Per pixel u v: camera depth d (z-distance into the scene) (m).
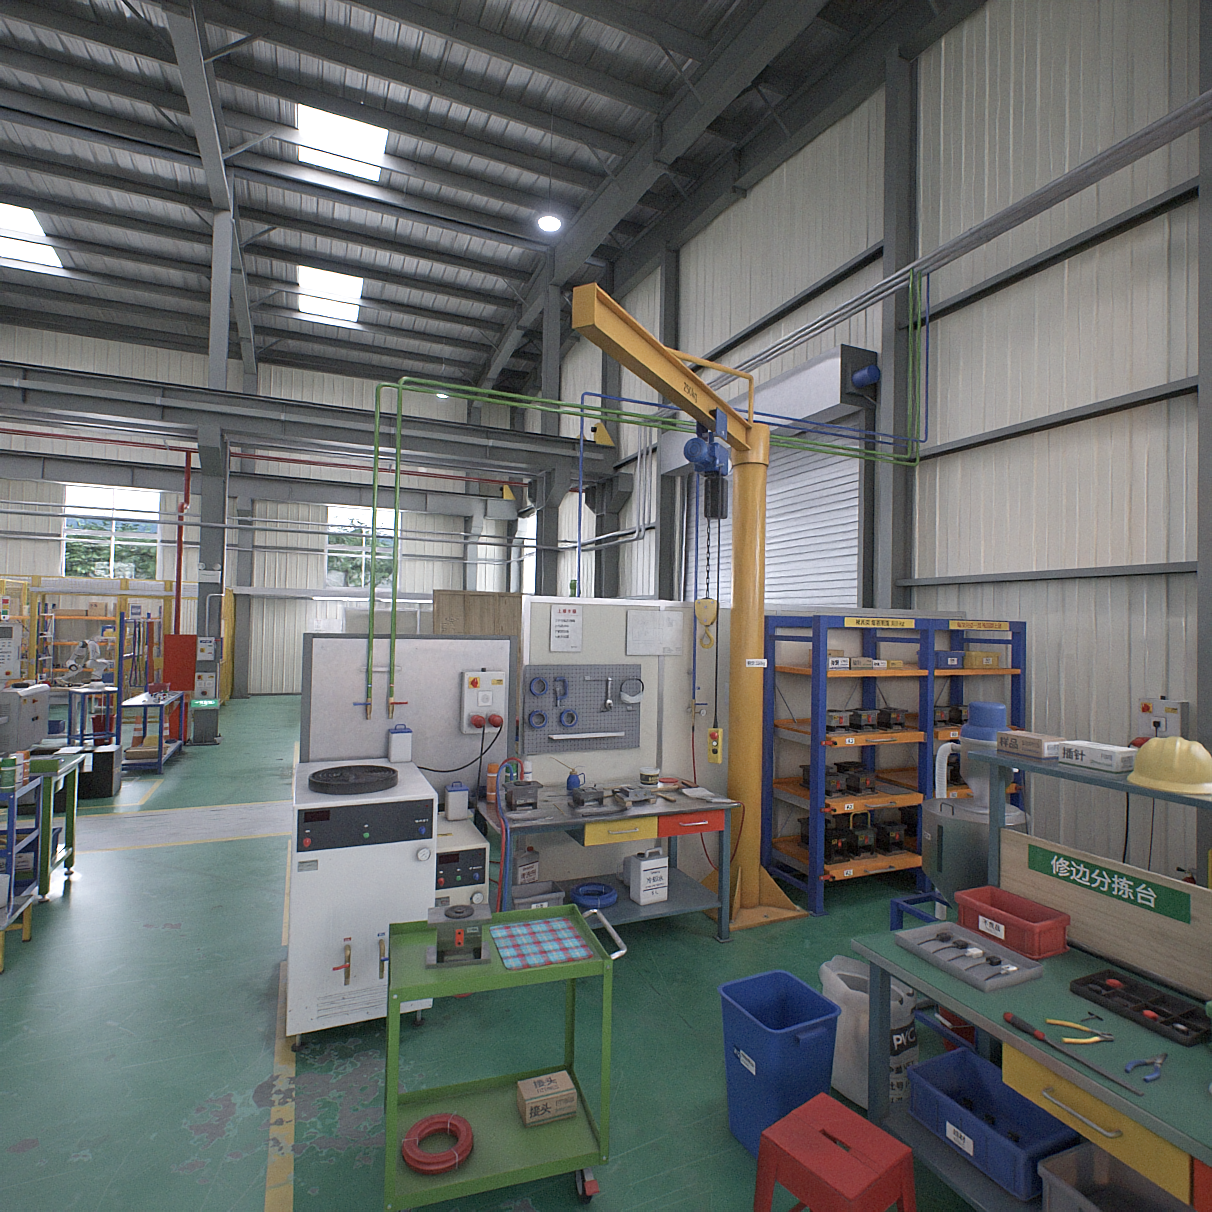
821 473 7.522
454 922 2.189
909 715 5.569
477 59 7.887
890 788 4.926
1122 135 4.858
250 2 7.256
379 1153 2.374
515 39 7.541
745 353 9.001
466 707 4.063
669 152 8.242
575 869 4.434
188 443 15.382
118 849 5.365
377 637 3.964
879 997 2.289
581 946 2.337
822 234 7.693
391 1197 1.964
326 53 7.723
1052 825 5.173
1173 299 4.542
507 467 11.997
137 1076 2.742
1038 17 5.439
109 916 4.181
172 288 13.458
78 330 14.574
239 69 8.255
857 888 4.888
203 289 13.568
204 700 9.752
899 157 6.478
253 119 9.211
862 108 7.188
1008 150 5.639
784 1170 1.835
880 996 2.288
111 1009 3.201
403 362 16.695
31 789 4.391
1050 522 5.251
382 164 9.885
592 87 7.938
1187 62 4.504
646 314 11.700
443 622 11.234
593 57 7.739
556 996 3.394
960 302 6.011
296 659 16.220
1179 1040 1.787
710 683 4.857
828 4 6.661
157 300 13.882
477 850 3.448
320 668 3.830
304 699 3.794
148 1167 2.293
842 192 7.426
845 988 2.696
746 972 3.669
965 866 2.886
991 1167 2.041
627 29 7.032
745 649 4.476
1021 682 5.221
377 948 3.018
